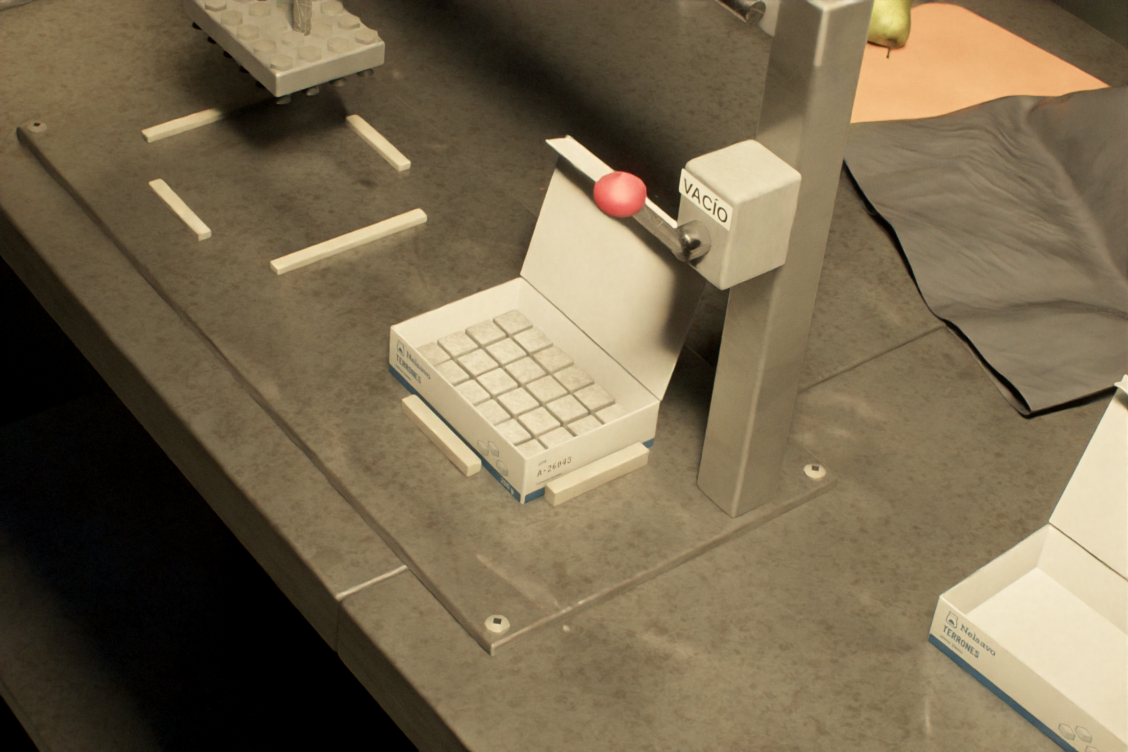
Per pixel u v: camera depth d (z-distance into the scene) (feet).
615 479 3.540
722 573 3.430
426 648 3.252
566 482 3.476
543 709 3.178
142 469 6.498
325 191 4.091
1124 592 3.359
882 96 4.557
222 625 6.038
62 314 3.916
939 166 4.258
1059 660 3.337
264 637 6.018
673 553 3.418
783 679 3.265
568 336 3.709
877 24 4.635
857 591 3.424
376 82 4.401
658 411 3.681
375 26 4.621
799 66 2.958
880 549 3.503
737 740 3.163
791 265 3.169
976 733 3.211
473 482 3.505
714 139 4.392
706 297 3.982
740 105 4.501
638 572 3.379
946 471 3.665
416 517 3.431
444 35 4.616
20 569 6.131
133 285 3.864
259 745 5.716
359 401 3.634
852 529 3.534
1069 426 3.786
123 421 6.656
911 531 3.542
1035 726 3.227
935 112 4.527
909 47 4.726
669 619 3.342
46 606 6.030
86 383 7.871
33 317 8.136
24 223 3.979
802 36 2.930
